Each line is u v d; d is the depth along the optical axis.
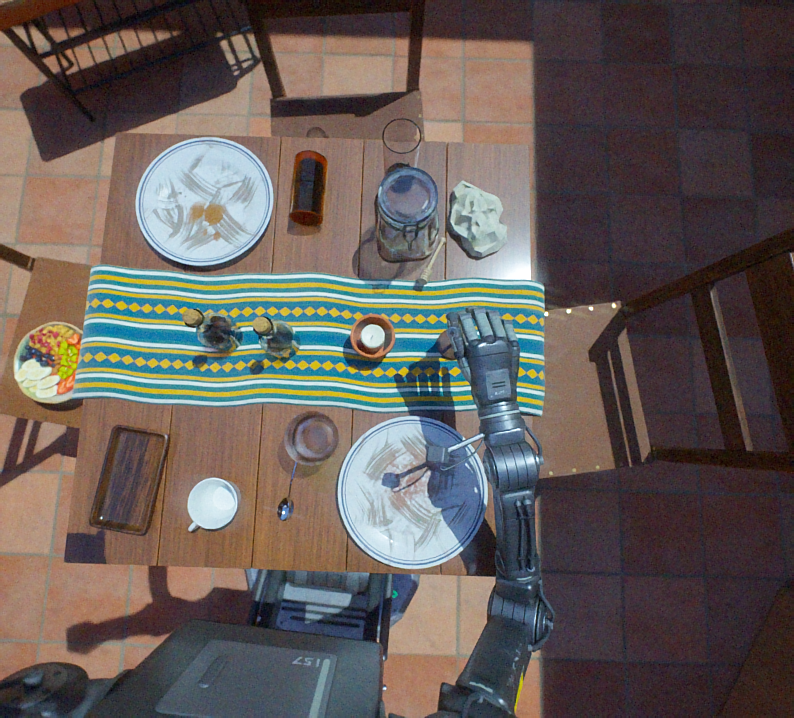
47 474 1.543
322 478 0.809
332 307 0.850
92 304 0.844
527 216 0.876
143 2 1.789
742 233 1.662
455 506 0.797
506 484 0.597
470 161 0.892
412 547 0.780
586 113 1.726
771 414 1.575
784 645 1.380
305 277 0.858
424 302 0.852
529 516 0.617
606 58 1.759
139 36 1.769
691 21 1.780
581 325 1.149
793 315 0.742
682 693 1.452
